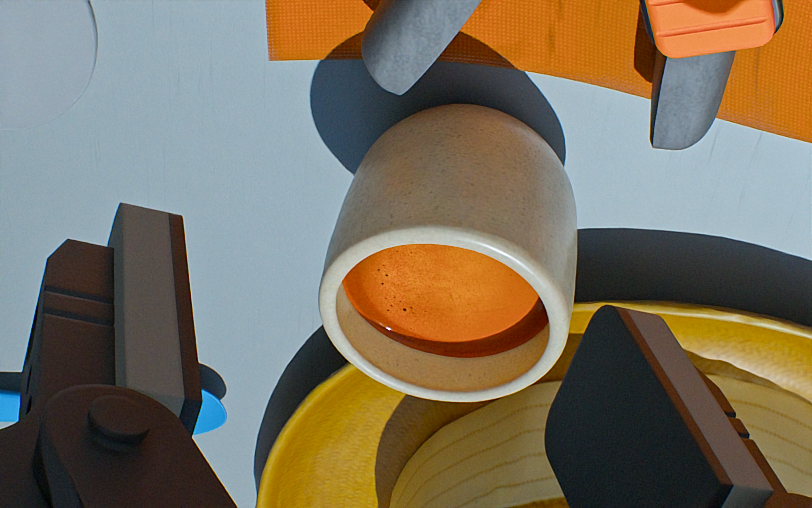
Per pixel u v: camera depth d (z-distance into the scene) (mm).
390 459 445
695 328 379
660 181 349
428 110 329
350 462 450
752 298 373
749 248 360
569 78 329
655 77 306
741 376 388
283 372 428
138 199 384
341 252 304
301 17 329
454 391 331
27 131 372
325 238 383
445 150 311
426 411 425
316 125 354
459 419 417
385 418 431
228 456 466
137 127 365
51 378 114
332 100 347
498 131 319
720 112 328
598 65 324
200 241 392
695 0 193
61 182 384
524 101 338
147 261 130
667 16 196
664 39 198
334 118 351
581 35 319
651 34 203
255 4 330
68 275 130
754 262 363
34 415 109
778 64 315
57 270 130
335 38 331
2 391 450
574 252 320
